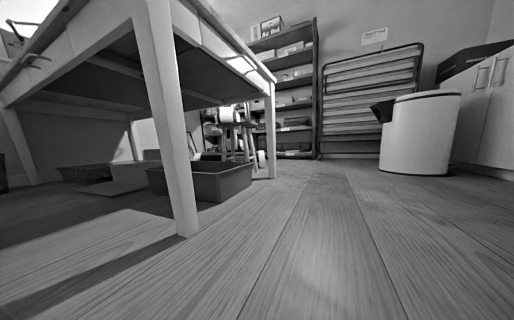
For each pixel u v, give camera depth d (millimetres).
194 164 934
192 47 398
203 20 386
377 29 1485
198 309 203
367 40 1532
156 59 279
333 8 1593
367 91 1350
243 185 709
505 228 352
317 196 599
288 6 1740
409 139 844
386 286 225
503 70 701
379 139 1470
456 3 1255
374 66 1309
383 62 1269
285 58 1689
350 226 383
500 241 310
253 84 663
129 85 614
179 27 327
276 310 198
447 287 220
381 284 228
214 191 544
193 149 2102
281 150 1971
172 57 306
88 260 299
